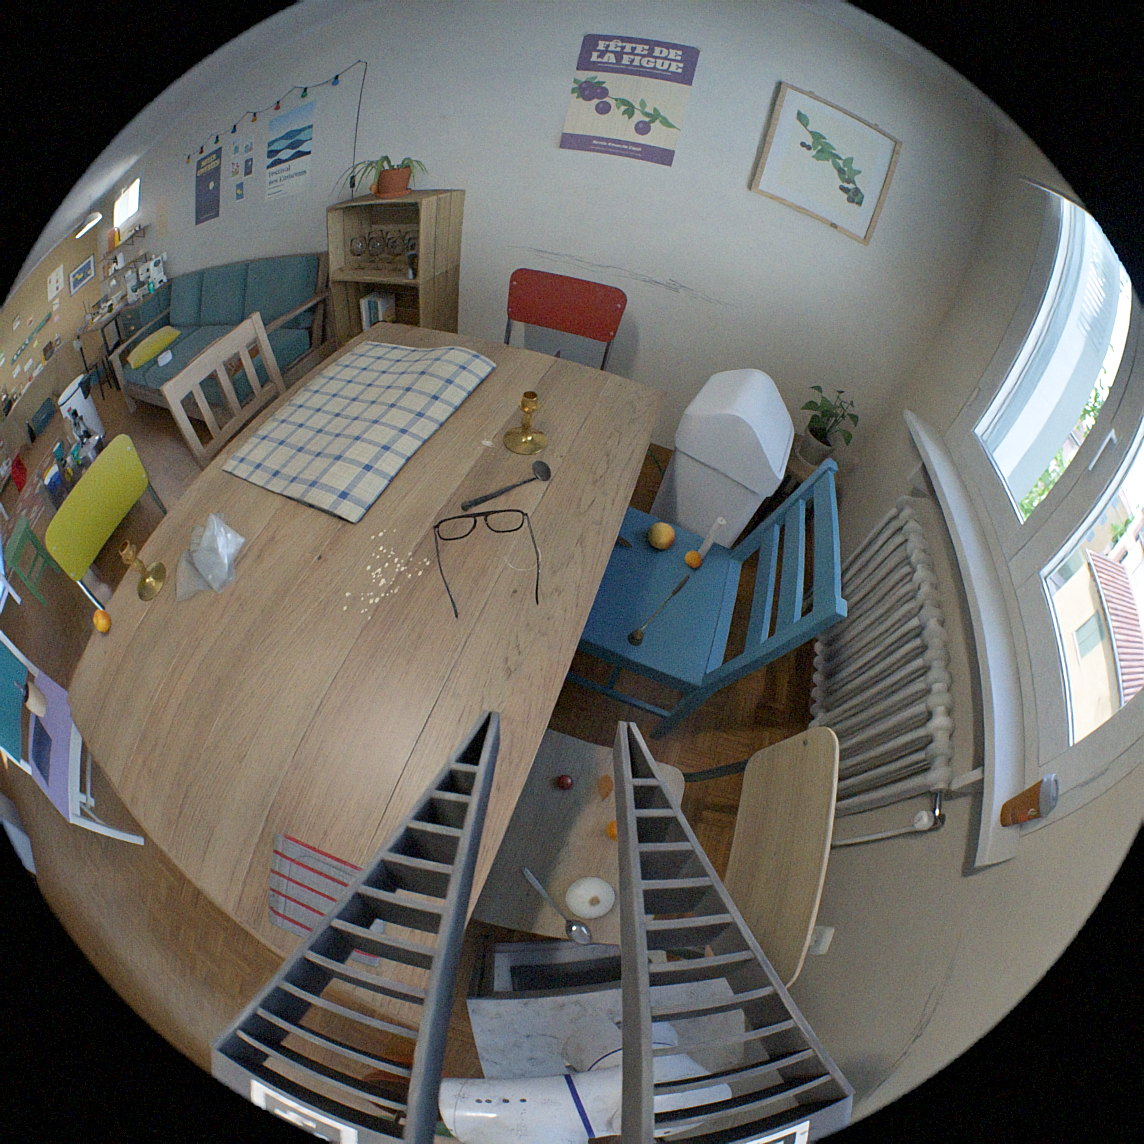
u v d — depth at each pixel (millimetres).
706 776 748
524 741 521
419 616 595
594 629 965
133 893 474
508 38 574
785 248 1096
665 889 65
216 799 377
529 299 1298
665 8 341
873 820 797
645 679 1395
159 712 411
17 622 711
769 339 1401
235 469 685
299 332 1670
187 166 824
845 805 821
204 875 301
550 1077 236
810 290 1180
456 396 863
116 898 385
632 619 993
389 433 764
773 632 1570
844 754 983
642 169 1032
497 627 605
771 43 367
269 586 574
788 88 543
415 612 597
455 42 576
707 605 1046
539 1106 162
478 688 551
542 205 1240
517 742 519
